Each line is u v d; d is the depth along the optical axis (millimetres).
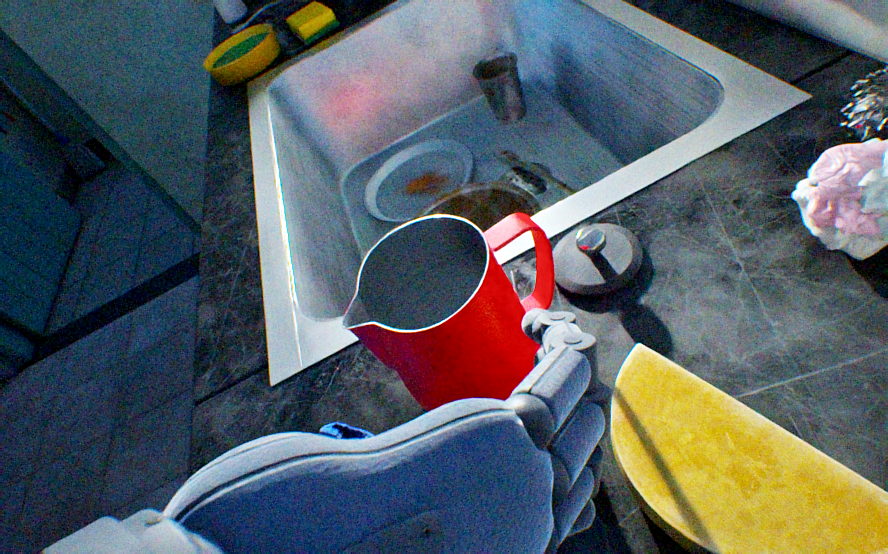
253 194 621
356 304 289
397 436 143
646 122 606
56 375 2033
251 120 757
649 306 341
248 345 456
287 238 539
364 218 855
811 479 225
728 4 521
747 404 282
